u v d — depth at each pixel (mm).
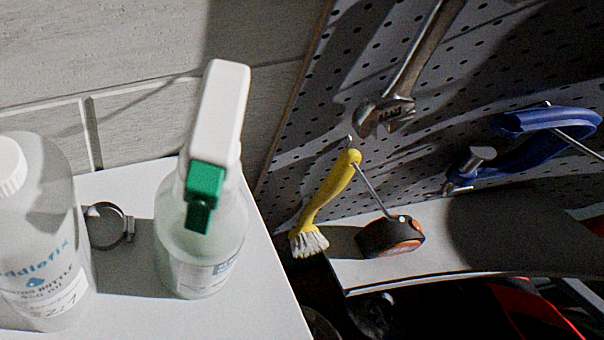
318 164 546
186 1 349
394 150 553
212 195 216
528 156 570
